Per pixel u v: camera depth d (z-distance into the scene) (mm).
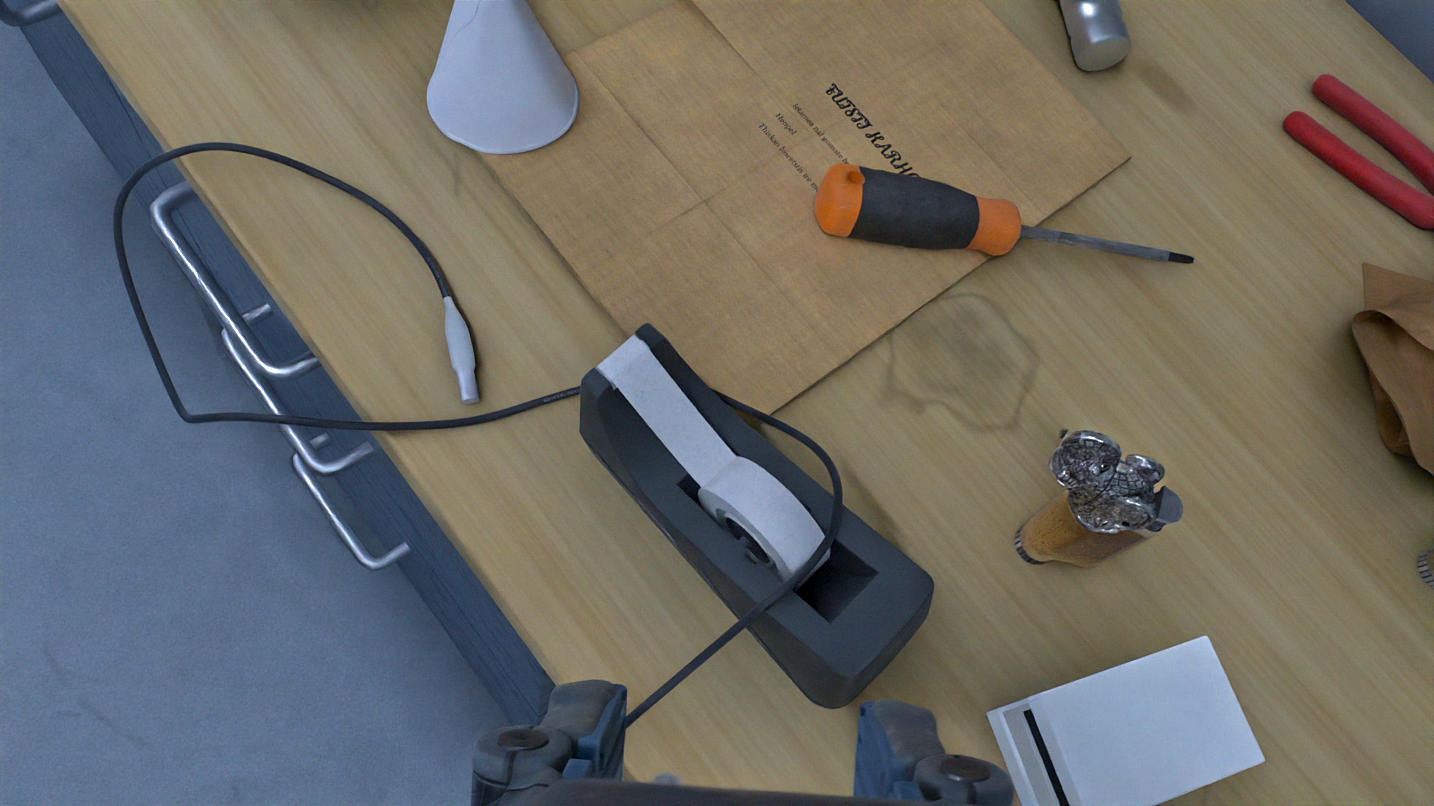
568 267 482
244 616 1243
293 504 1304
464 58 462
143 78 478
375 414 438
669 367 412
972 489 478
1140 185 570
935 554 463
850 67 556
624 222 492
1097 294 535
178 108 475
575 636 419
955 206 496
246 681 1216
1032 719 424
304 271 456
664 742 410
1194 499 499
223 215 460
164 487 1282
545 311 471
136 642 1209
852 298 500
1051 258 538
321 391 779
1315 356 547
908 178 497
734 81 537
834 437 475
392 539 1041
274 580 1265
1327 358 548
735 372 473
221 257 822
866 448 476
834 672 372
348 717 1222
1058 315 525
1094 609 467
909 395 491
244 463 1311
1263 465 514
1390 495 522
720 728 416
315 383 781
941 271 516
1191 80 608
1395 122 608
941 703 437
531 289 474
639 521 442
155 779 1160
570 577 427
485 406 449
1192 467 506
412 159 488
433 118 495
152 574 1241
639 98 521
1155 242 556
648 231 493
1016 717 419
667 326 475
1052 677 451
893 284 508
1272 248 570
